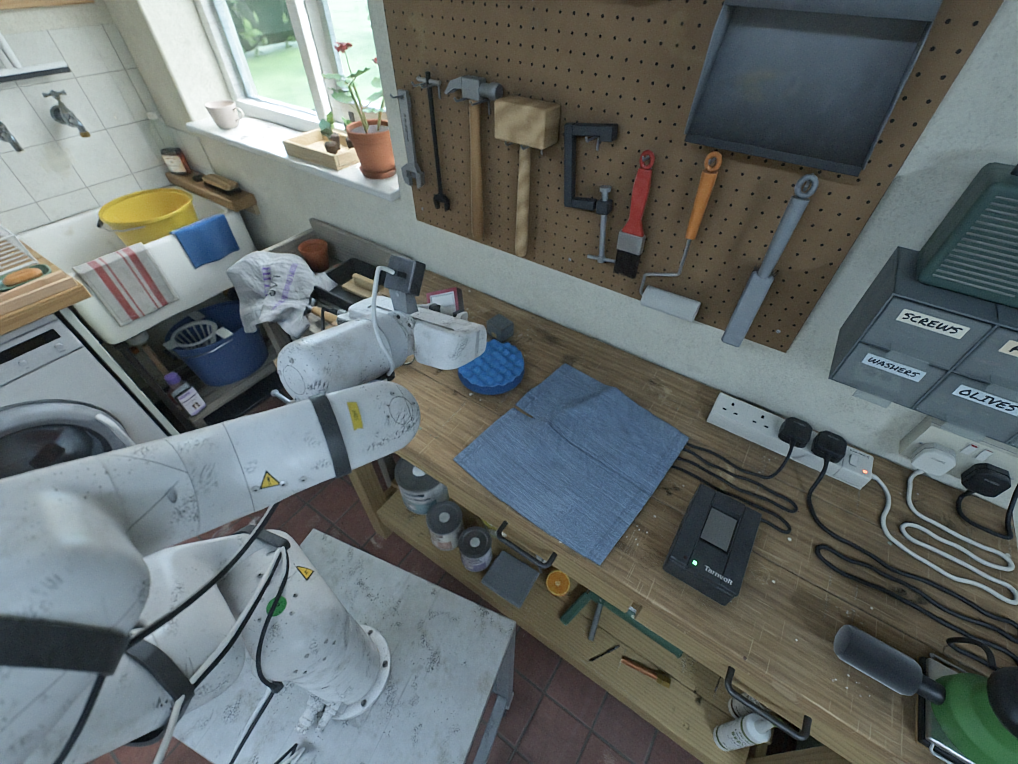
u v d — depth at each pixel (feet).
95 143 5.131
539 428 2.815
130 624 0.874
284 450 1.204
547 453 2.730
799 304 2.499
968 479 2.430
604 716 4.204
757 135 1.993
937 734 1.761
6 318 3.663
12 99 4.492
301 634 1.505
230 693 2.208
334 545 2.742
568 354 3.414
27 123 4.640
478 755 3.483
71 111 4.718
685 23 2.043
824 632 2.076
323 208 4.737
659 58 2.180
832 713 1.861
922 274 1.875
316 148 4.525
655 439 2.824
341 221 4.699
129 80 5.153
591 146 2.630
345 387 1.559
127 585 0.847
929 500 2.569
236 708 2.166
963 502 2.563
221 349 6.122
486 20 2.538
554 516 2.453
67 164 5.011
